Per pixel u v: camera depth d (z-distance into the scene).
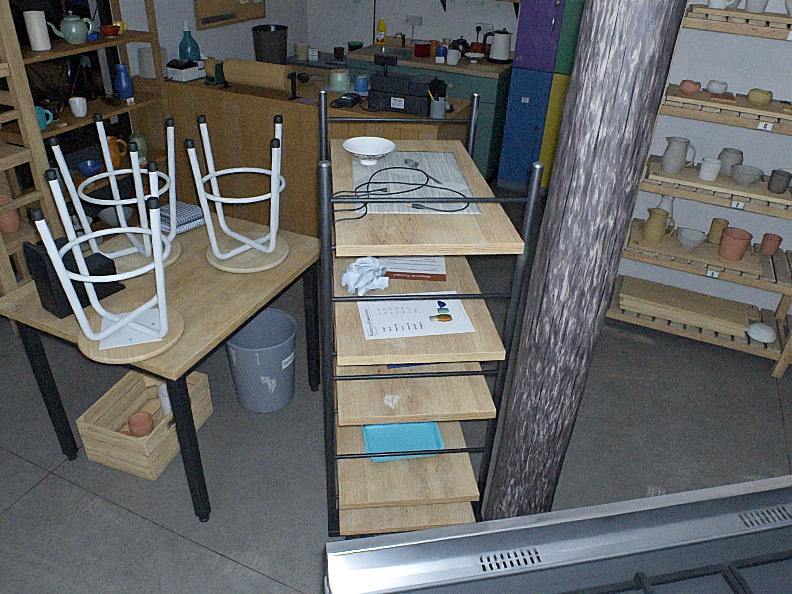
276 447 2.388
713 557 1.030
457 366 1.818
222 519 2.092
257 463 2.314
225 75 3.382
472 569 0.978
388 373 1.776
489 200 1.382
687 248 2.872
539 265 1.257
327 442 1.730
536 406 1.394
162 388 2.401
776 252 2.940
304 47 4.916
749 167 2.677
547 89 4.282
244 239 2.192
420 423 2.110
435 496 1.850
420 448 2.012
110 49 3.488
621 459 2.413
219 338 1.804
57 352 2.820
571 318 1.244
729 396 2.770
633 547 1.025
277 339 2.641
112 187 2.152
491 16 4.612
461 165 1.815
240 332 2.572
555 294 1.235
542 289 1.254
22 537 1.983
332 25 5.159
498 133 4.657
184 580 1.891
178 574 1.907
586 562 1.015
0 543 1.958
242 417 2.520
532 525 0.960
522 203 4.567
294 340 2.468
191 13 3.962
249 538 2.033
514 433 1.478
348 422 1.621
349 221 1.451
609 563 1.015
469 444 2.450
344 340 1.568
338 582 0.941
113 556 1.946
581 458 2.410
